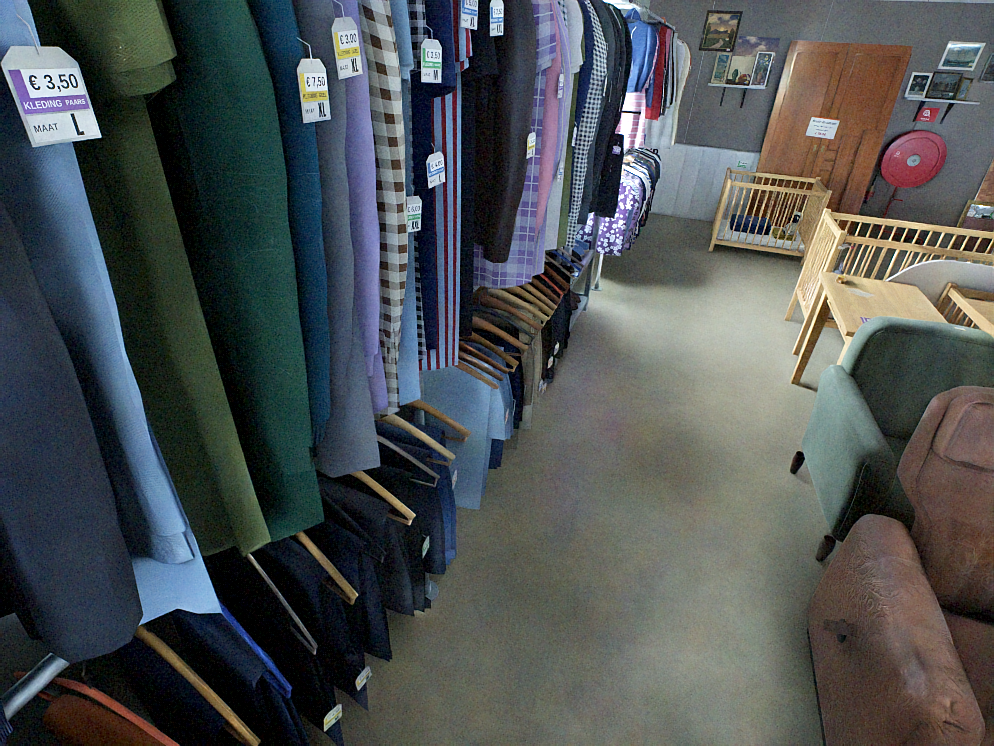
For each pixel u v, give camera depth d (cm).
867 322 237.7
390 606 141.4
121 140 41.2
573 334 400.9
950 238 637.5
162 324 50.0
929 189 622.1
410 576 133.6
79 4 34.9
